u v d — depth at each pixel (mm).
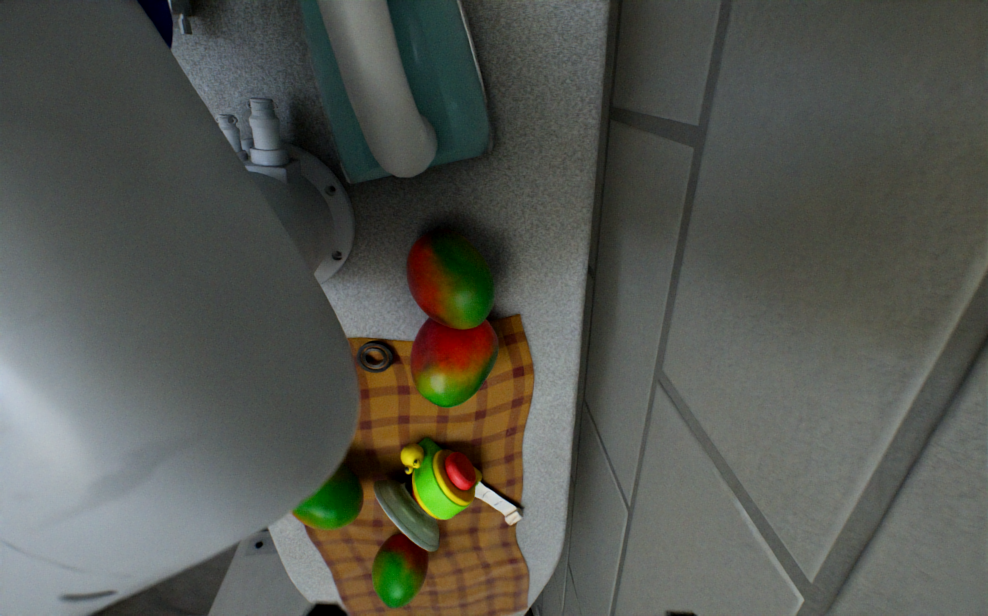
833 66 222
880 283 204
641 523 521
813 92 235
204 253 97
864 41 204
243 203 118
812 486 253
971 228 166
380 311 416
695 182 360
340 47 195
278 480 98
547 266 411
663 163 412
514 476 536
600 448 670
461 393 363
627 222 509
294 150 334
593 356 682
